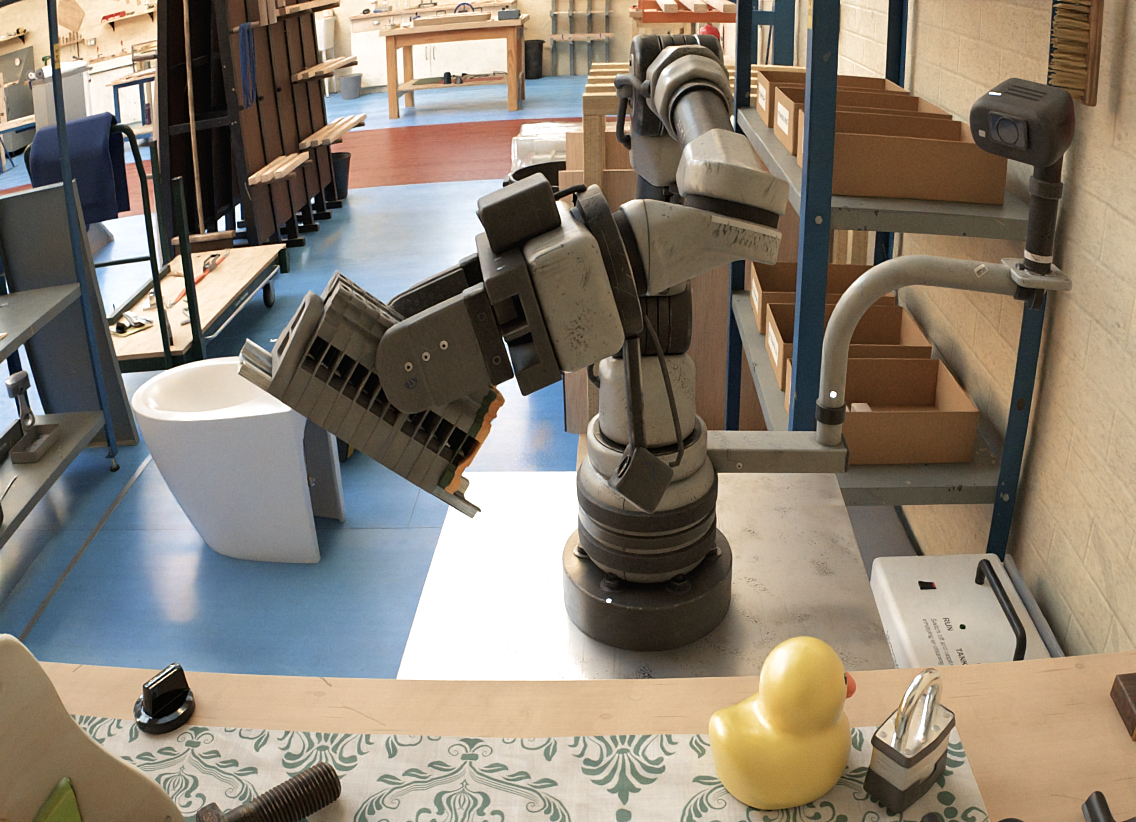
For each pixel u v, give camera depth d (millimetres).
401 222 5181
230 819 491
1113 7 1085
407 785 566
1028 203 1448
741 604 984
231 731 593
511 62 8334
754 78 2500
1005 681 651
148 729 579
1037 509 1467
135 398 2255
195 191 4429
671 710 631
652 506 483
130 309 3399
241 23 3986
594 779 577
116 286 4497
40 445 2439
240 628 2146
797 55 3398
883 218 1303
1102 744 593
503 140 7231
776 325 1822
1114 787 559
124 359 2993
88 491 2676
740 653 919
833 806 558
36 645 2030
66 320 2674
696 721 623
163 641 2086
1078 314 1293
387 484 2726
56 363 2759
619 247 429
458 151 6907
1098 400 1242
